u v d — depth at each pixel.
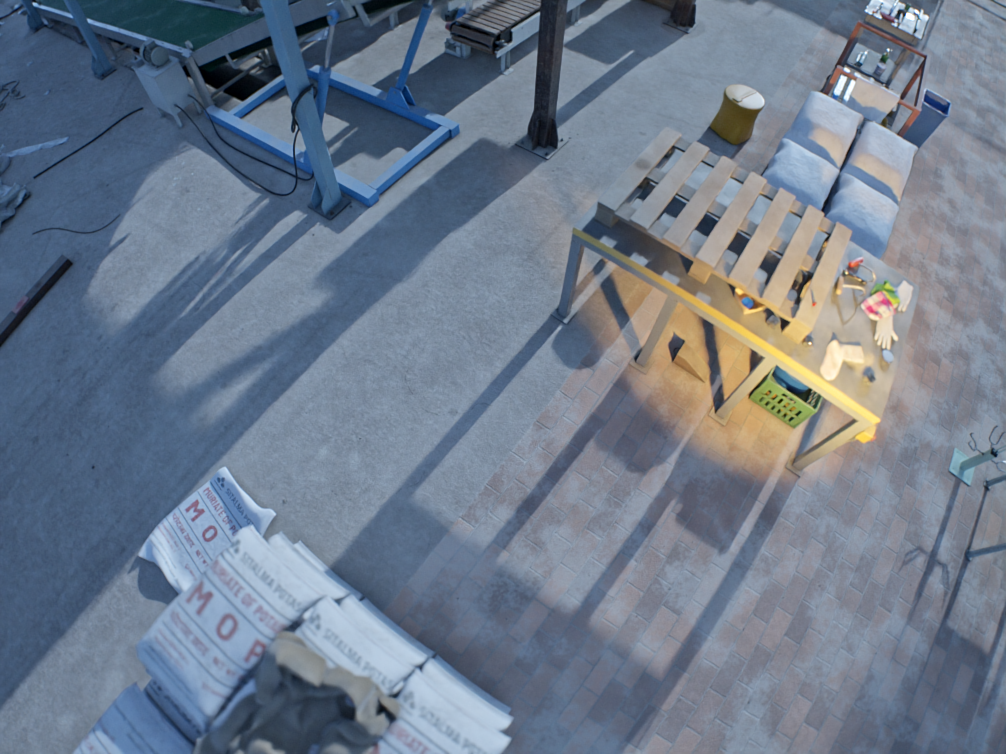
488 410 3.224
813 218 2.623
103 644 2.572
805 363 2.405
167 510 2.933
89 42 4.622
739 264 2.471
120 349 3.410
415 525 2.932
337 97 4.531
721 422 3.177
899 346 2.452
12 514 2.877
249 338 3.437
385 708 1.813
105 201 4.057
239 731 1.723
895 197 3.388
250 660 1.897
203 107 4.301
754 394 3.175
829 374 2.371
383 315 3.504
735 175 2.769
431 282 3.613
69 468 3.027
